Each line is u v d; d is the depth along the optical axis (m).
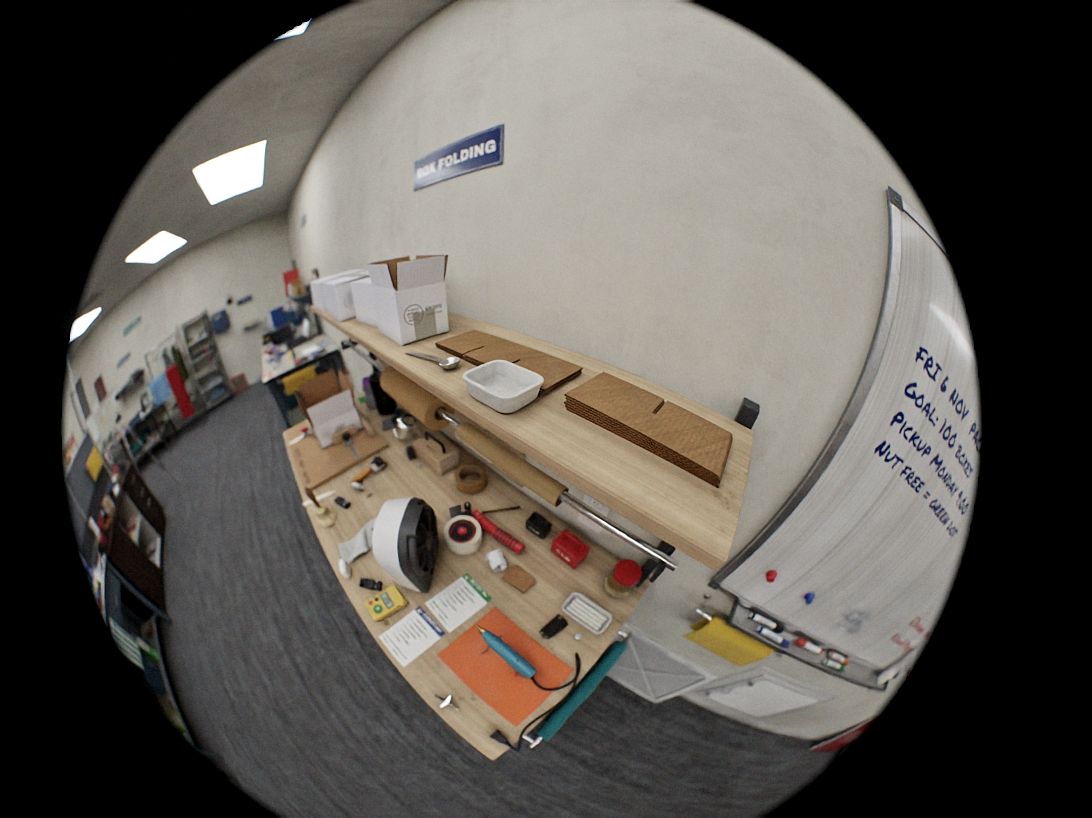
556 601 0.656
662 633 0.771
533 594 0.672
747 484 0.411
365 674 0.950
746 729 0.533
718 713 0.703
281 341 2.289
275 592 1.178
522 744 0.746
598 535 0.781
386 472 0.998
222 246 1.961
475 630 0.585
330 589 1.309
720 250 0.292
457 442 1.145
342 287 0.646
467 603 0.643
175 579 0.820
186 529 1.236
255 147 0.547
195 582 0.928
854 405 0.207
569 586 0.690
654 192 0.307
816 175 0.108
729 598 0.517
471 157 0.466
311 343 2.201
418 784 0.476
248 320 2.961
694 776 0.397
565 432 0.316
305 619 1.107
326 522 0.777
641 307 0.429
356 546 0.736
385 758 0.569
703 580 0.563
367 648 1.075
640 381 0.422
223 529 1.404
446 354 0.480
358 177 0.819
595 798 0.434
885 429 0.166
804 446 0.307
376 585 0.641
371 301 0.587
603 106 0.249
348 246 1.157
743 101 0.102
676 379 0.443
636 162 0.292
